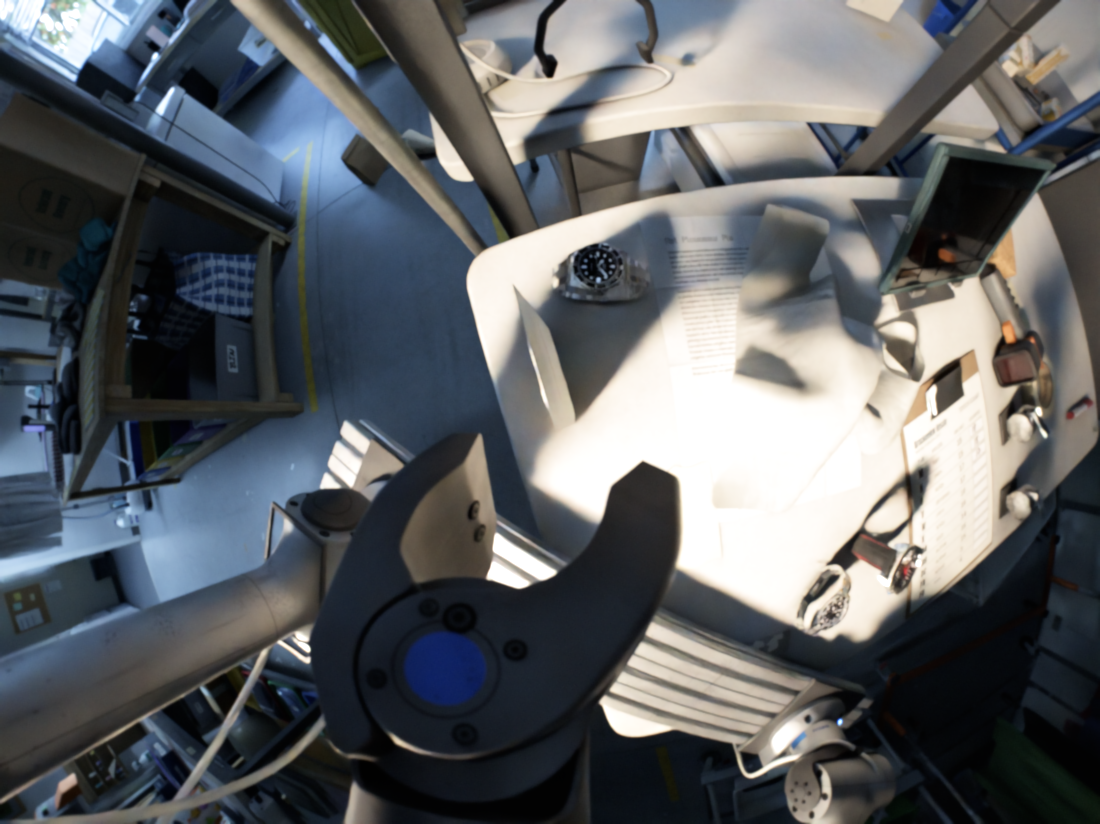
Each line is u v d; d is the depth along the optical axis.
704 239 0.304
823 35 0.255
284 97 1.358
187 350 0.917
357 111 0.132
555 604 0.074
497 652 0.064
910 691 0.803
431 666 0.059
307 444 1.211
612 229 0.317
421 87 0.157
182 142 0.563
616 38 0.312
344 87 0.111
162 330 0.734
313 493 0.196
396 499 0.102
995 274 0.201
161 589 1.631
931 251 0.191
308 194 1.242
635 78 0.310
